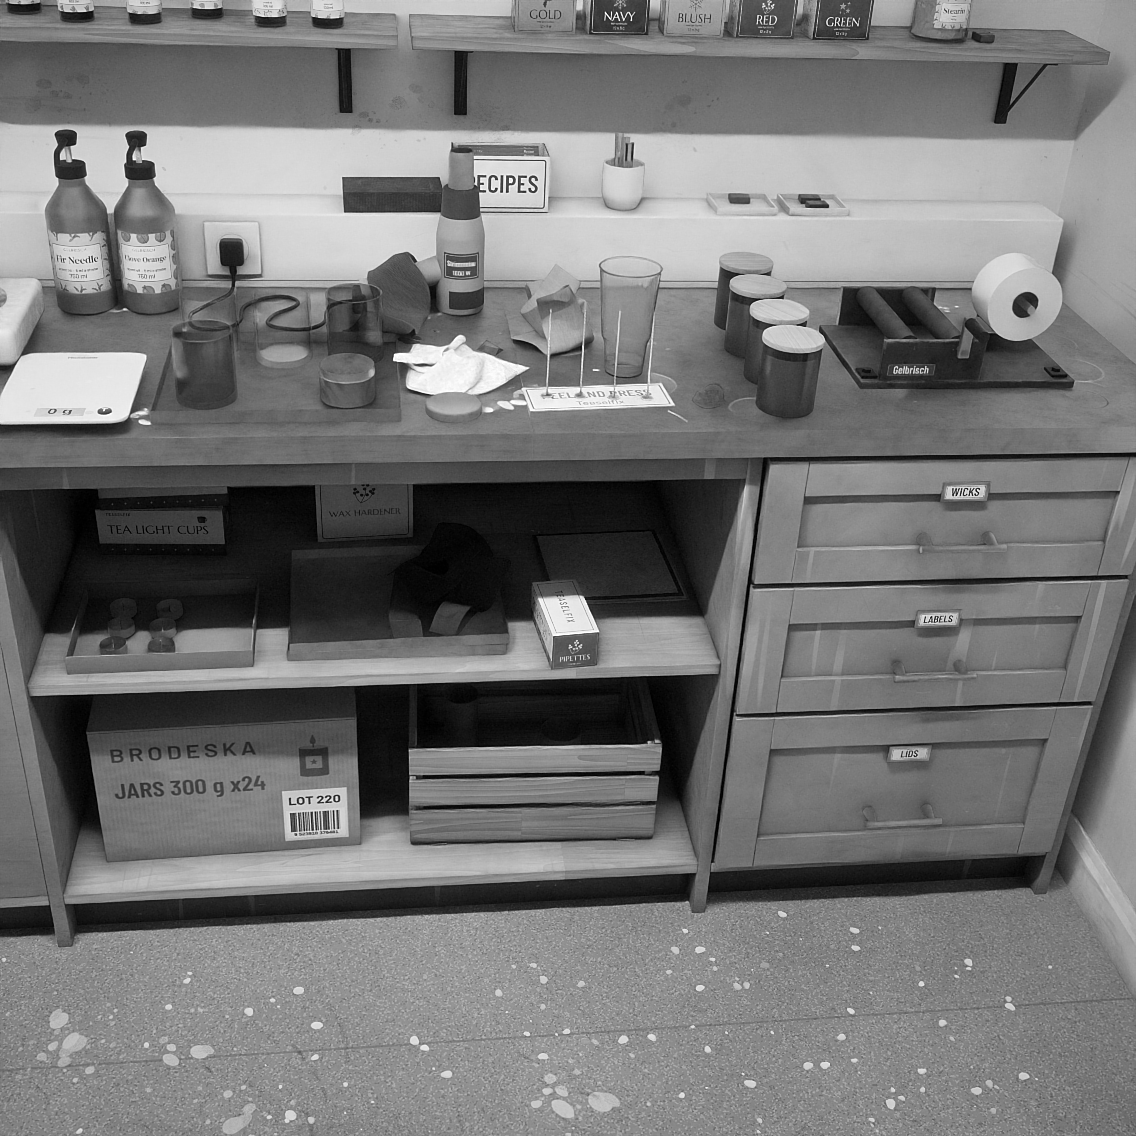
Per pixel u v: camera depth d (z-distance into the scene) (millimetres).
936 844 2342
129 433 1810
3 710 2016
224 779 2218
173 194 2279
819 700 2157
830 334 2178
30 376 1902
